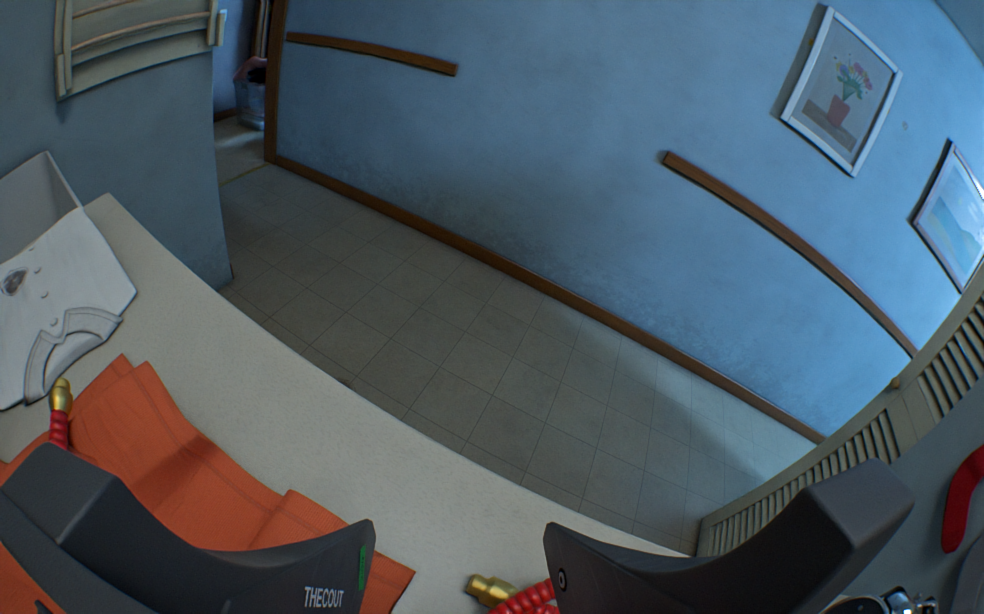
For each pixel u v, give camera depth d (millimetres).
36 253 221
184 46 684
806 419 1666
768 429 1686
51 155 449
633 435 1454
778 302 1445
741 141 1179
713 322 1660
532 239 1840
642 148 1384
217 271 1337
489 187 1774
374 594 177
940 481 248
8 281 164
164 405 175
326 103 1836
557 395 1511
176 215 1013
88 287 234
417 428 1242
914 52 497
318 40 1598
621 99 1306
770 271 1395
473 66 1455
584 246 1747
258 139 2477
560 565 100
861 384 1381
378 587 181
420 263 1879
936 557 166
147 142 763
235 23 2133
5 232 358
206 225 1175
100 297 238
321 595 67
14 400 131
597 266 1775
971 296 337
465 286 1845
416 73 1564
